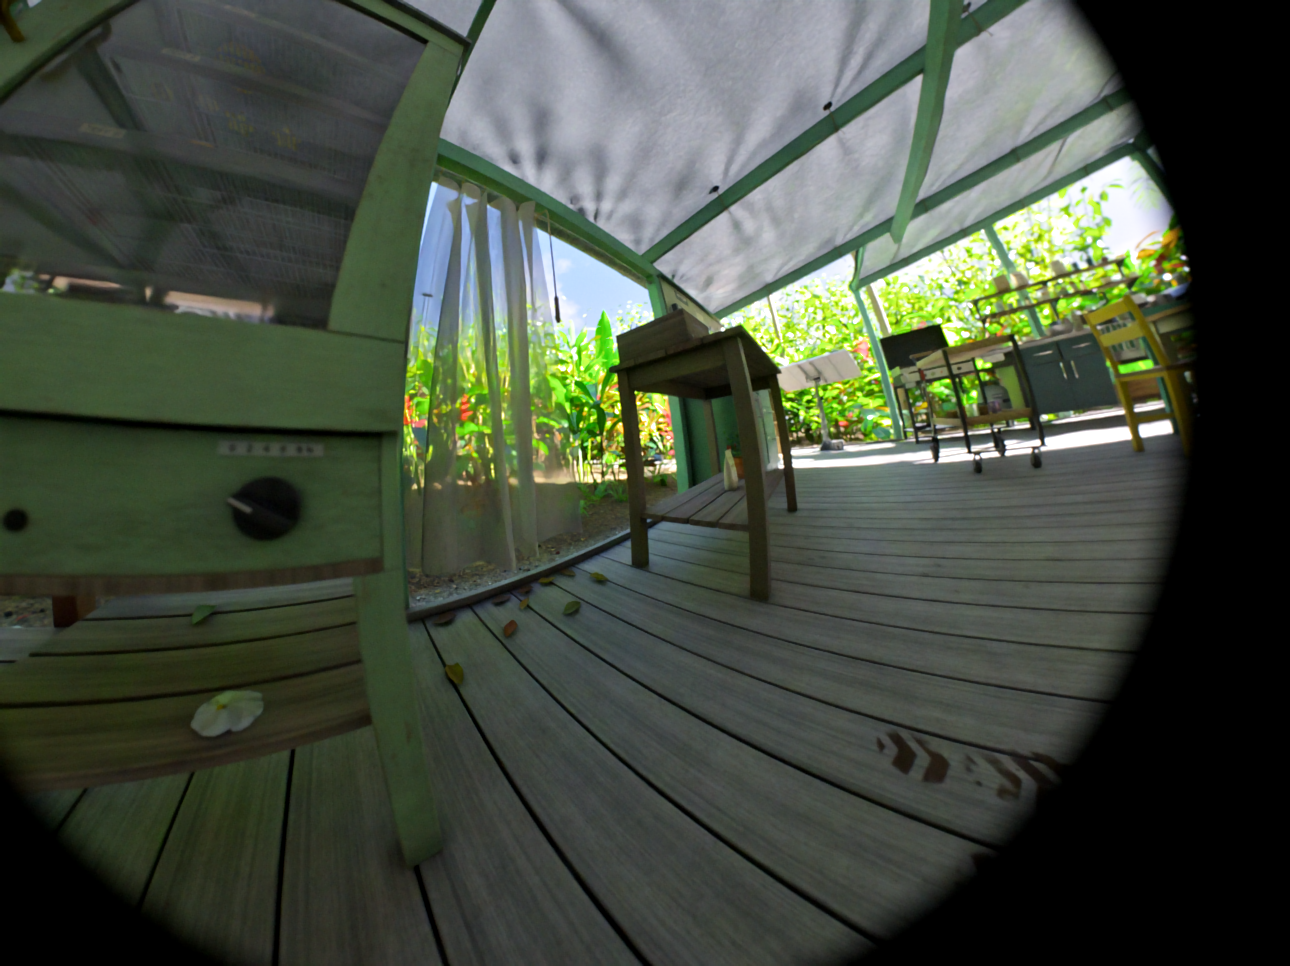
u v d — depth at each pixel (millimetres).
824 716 206
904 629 275
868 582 444
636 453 950
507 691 380
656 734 265
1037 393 934
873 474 1306
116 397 100
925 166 914
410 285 257
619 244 1831
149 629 189
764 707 259
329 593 408
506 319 1083
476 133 1152
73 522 76
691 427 1809
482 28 668
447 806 177
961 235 1604
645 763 224
